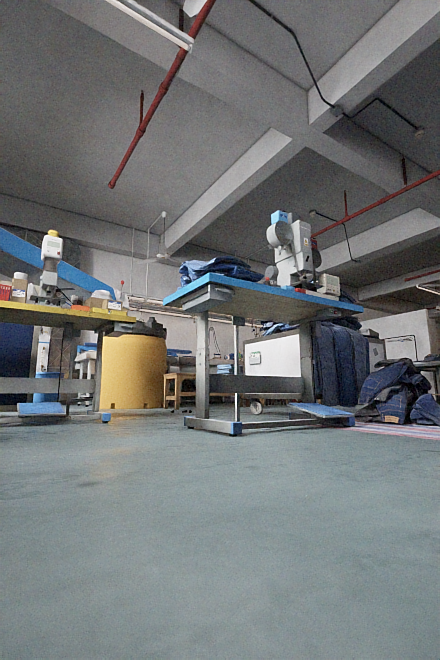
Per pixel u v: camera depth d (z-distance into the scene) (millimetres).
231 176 4968
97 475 833
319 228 6878
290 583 361
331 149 4068
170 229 6747
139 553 428
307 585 357
